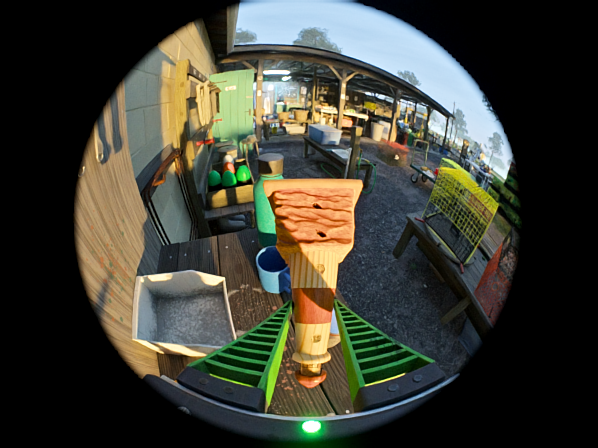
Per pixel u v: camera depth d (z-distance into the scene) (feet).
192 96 2.753
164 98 2.152
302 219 0.493
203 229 4.819
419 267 5.187
